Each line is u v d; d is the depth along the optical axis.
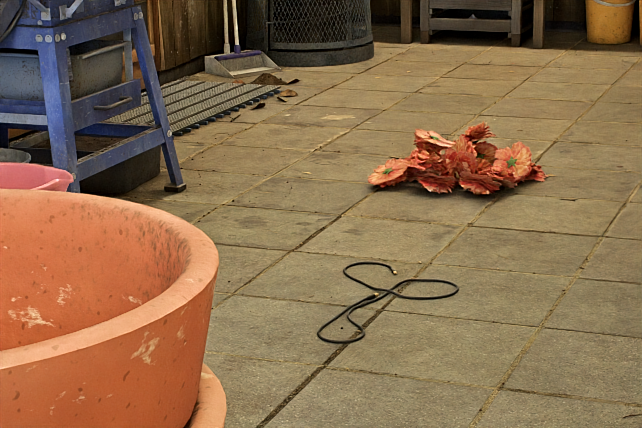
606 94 5.530
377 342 2.969
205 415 0.298
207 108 5.294
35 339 0.349
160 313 0.264
